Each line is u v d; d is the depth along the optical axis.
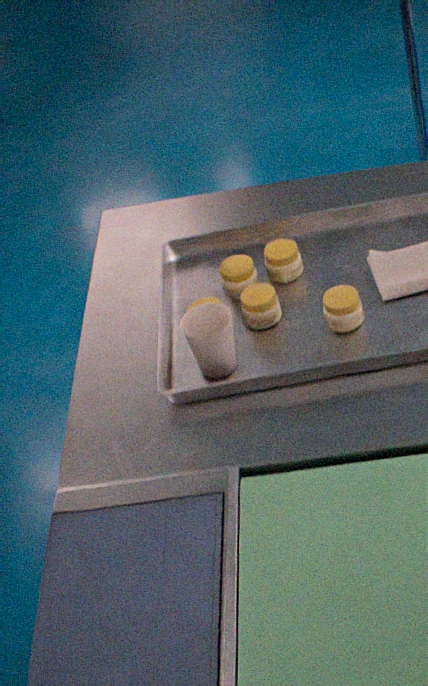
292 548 1.556
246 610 1.502
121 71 4.097
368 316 1.826
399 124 3.598
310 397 1.735
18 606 2.575
